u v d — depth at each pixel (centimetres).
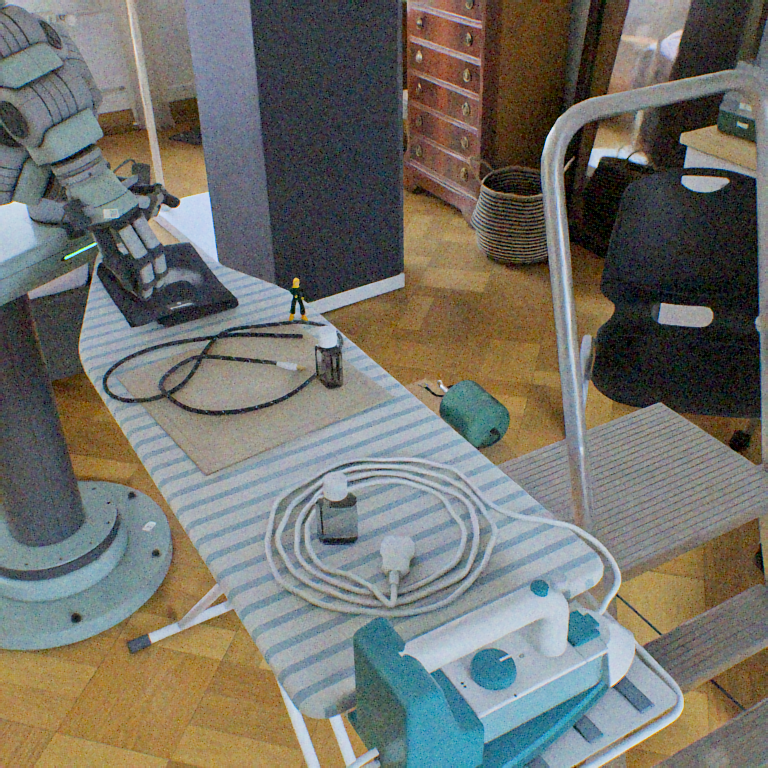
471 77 359.6
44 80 101.5
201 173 455.1
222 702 190.1
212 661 199.2
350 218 316.9
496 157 370.9
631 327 229.8
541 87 365.3
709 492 122.9
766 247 115.4
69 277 276.7
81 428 273.9
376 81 297.5
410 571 95.4
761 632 127.6
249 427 117.5
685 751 134.0
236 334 136.6
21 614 205.7
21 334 184.8
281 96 281.6
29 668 198.8
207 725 185.5
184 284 146.6
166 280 148.1
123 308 143.2
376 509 103.8
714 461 128.5
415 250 373.3
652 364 213.6
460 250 372.2
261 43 270.3
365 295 336.4
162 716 187.6
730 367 211.5
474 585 93.5
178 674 196.5
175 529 235.2
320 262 318.5
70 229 128.6
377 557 97.3
